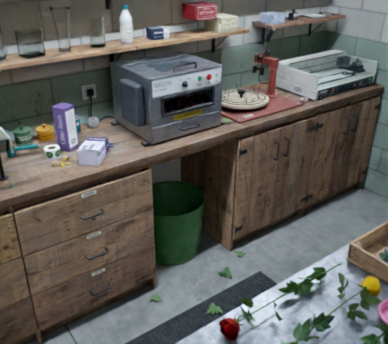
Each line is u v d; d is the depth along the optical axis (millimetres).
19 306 2165
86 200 2164
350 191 3763
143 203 2389
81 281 2337
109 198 2242
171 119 2407
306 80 3055
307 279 1446
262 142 2783
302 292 1387
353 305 1319
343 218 3408
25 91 2412
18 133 2338
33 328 2266
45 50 2344
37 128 2434
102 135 2519
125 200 2308
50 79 2472
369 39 3398
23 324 2220
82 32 2477
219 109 2589
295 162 3070
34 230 2056
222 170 2854
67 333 2415
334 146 3285
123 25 2450
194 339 1267
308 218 3404
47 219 2075
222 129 2610
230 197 2864
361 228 3295
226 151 2764
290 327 1309
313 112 3011
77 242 2228
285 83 3216
